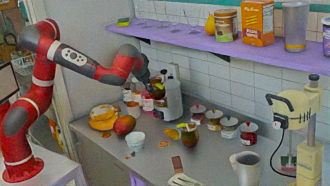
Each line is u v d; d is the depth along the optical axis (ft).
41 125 12.330
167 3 6.605
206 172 5.072
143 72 5.328
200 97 6.729
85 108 7.338
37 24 4.998
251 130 5.402
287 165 3.748
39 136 11.452
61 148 10.568
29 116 5.404
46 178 5.635
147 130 6.418
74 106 7.162
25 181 5.633
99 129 6.576
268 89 5.438
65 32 6.668
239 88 5.918
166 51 7.176
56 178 5.600
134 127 6.585
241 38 5.021
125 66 4.893
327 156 4.894
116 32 7.382
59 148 10.583
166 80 6.573
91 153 6.868
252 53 4.367
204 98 6.741
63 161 6.030
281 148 5.375
